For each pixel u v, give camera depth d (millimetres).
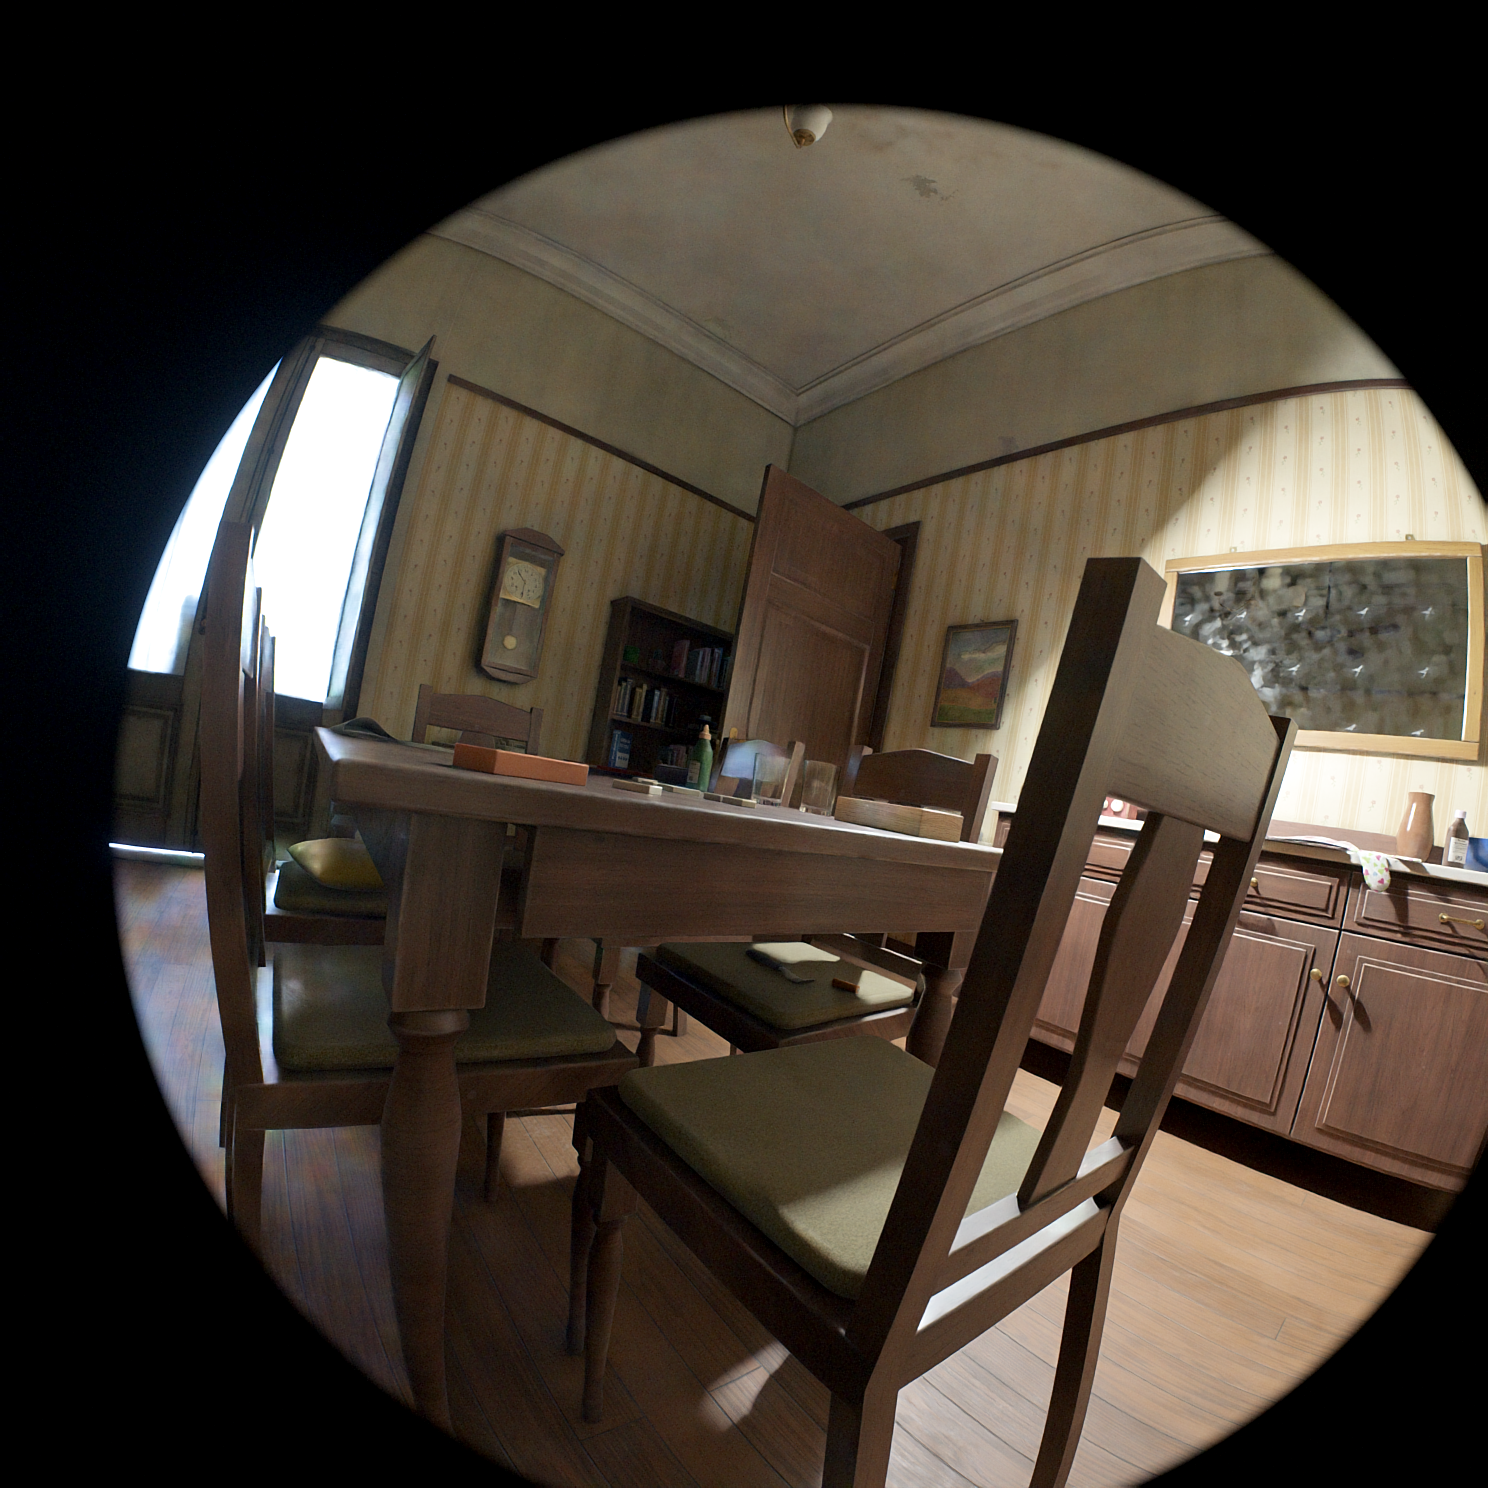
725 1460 630
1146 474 2472
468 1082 614
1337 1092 1429
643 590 3803
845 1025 979
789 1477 619
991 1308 448
